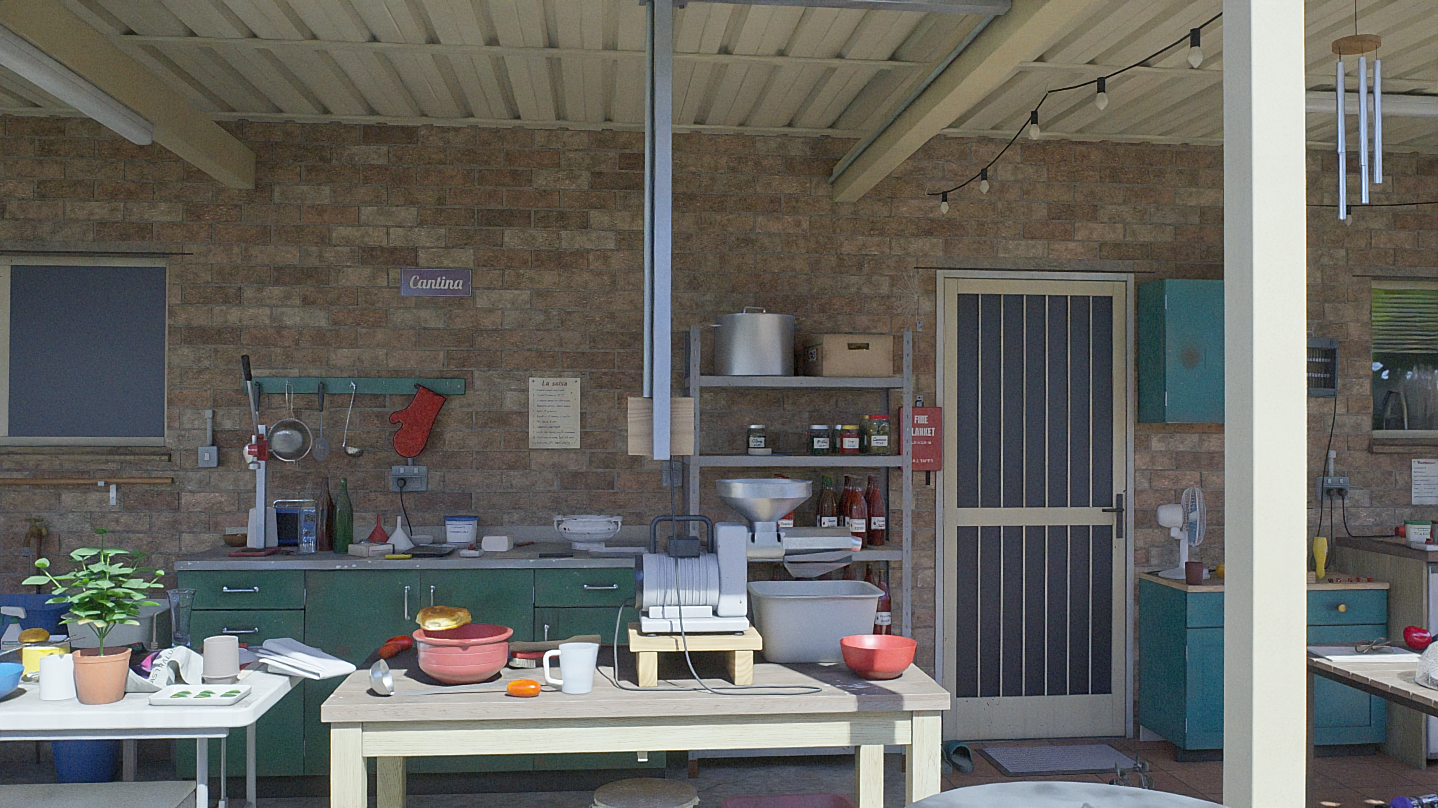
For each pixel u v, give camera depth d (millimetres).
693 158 5136
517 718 2784
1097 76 4241
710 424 5130
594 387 5082
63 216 4861
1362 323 5453
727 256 5149
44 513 4839
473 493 5025
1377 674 3199
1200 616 4874
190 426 4905
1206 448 5365
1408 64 4030
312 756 4361
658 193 2839
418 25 3665
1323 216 5439
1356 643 3451
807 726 2885
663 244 2838
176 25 3675
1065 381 5311
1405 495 5465
